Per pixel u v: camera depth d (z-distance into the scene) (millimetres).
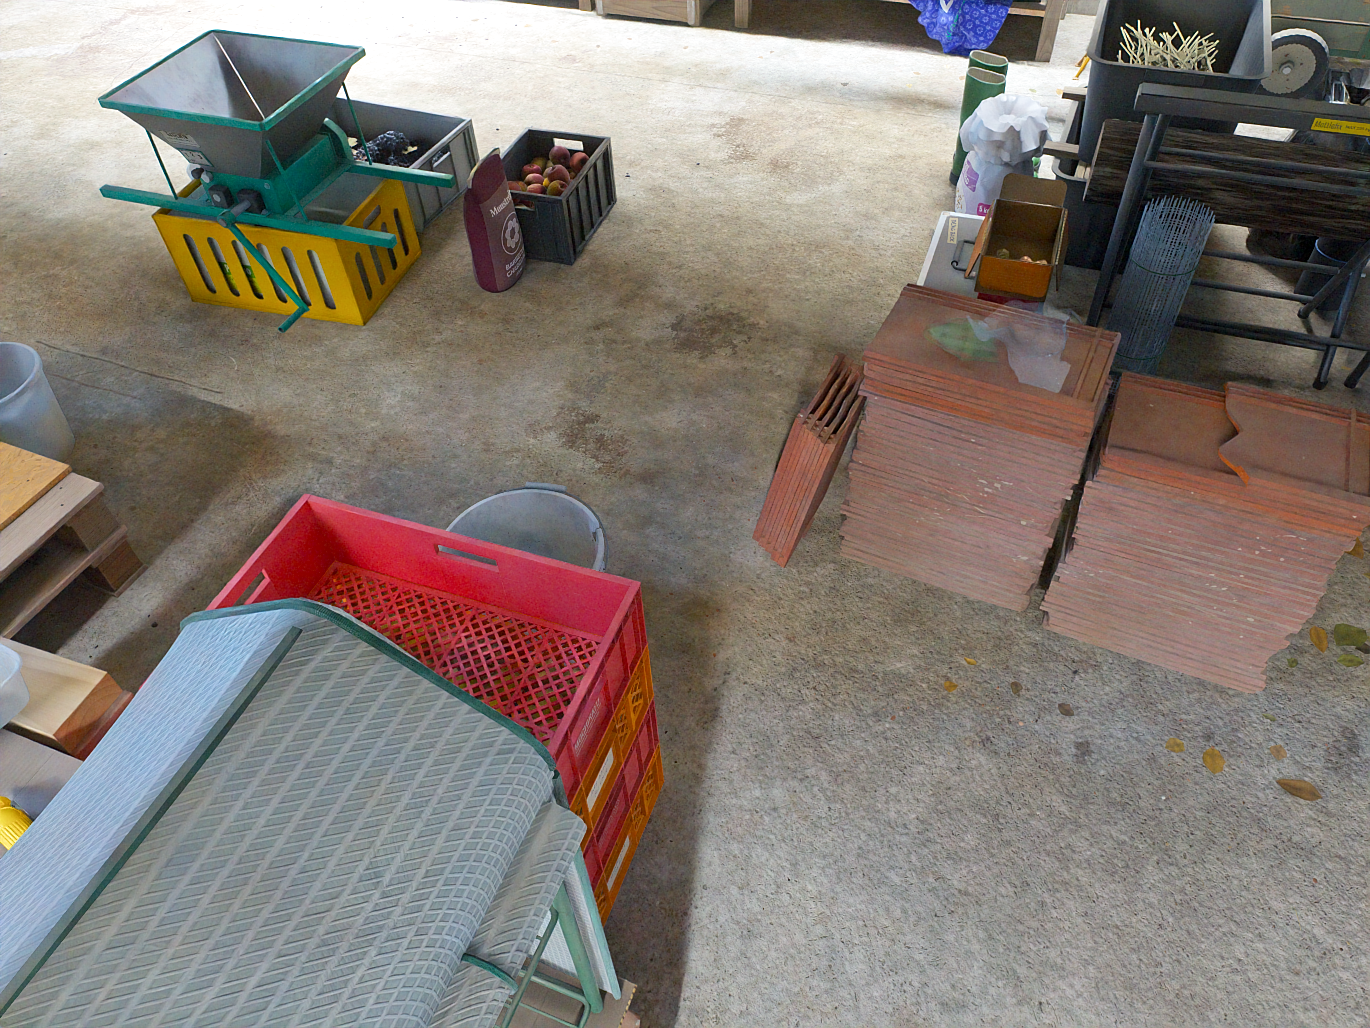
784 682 2076
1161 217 2514
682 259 3156
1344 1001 1620
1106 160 2479
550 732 1485
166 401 2782
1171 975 1658
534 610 1619
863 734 1986
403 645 1712
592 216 3224
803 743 1978
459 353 2875
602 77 4081
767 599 2225
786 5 4512
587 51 4261
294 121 2688
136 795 621
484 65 4207
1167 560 1861
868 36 4248
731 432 2601
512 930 681
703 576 2277
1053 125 3651
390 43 4405
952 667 2084
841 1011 1641
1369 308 2844
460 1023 642
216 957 578
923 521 2109
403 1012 615
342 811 644
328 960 602
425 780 675
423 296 3077
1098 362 1849
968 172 3071
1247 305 2877
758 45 4231
